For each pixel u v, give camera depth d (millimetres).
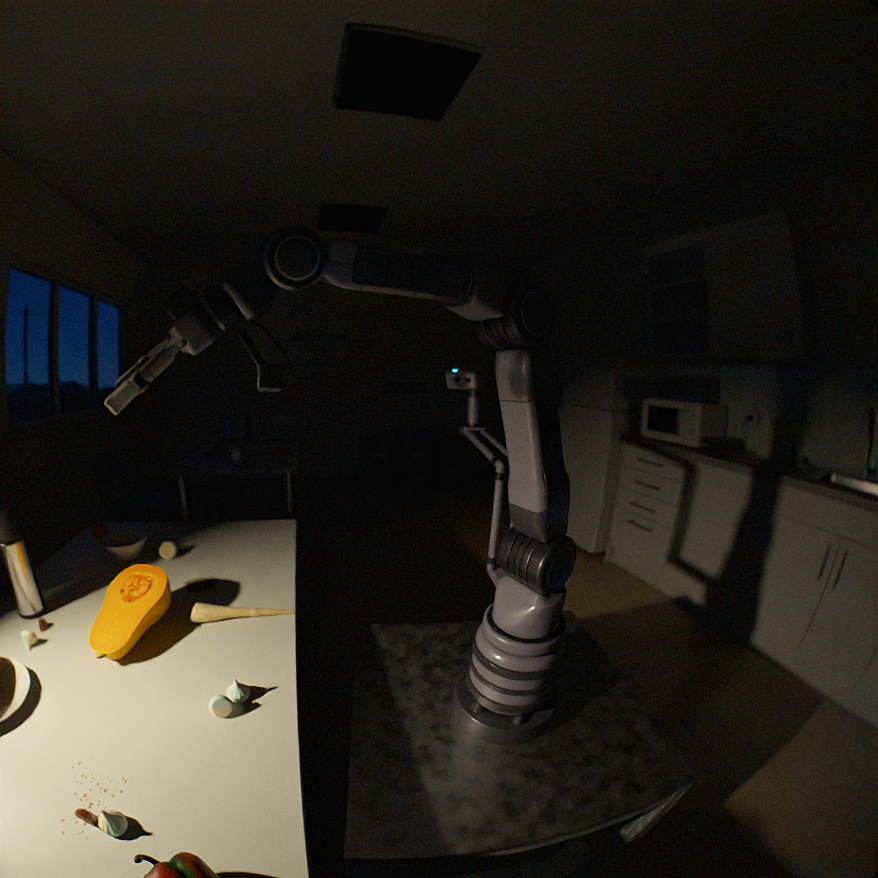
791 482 909
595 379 2239
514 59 957
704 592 1365
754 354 1237
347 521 3201
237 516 3265
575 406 2480
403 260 327
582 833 291
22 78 615
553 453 449
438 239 3330
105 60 755
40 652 478
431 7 734
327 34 896
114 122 1189
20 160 1154
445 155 1847
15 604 546
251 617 717
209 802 292
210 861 210
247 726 432
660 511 1749
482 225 2900
